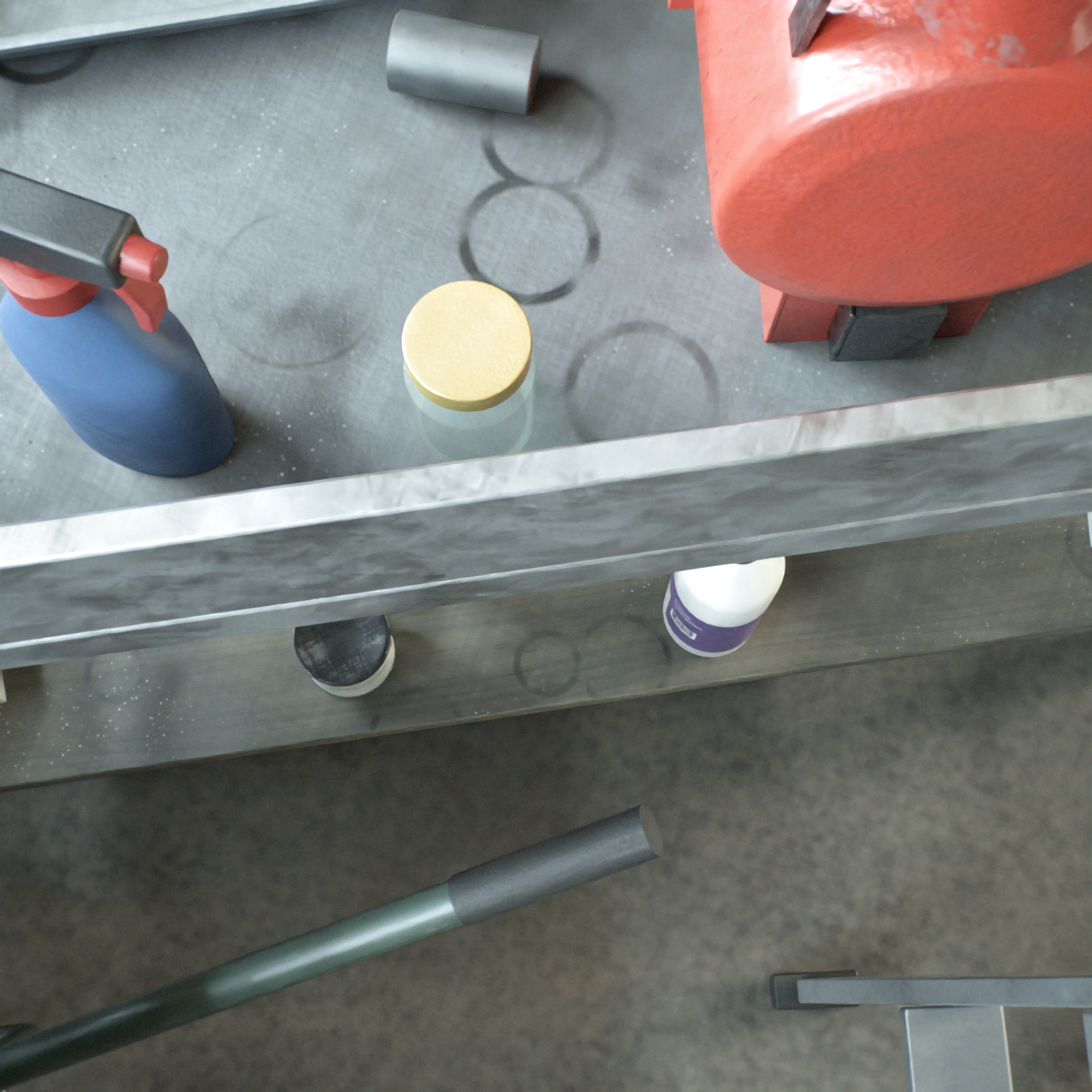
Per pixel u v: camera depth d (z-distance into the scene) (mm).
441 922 1053
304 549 678
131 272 569
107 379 664
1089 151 587
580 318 802
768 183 608
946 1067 1313
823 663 1430
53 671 1417
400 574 739
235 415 785
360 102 834
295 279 806
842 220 631
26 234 565
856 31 568
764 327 799
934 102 559
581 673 1424
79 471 776
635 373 795
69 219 565
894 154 582
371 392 790
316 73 838
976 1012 1325
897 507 759
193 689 1414
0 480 774
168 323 671
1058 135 575
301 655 1354
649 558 776
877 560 1457
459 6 851
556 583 795
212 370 791
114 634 760
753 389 793
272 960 1088
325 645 1358
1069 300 809
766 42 598
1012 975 1260
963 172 598
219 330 797
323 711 1411
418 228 815
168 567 673
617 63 843
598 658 1428
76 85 834
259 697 1413
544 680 1422
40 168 821
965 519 797
